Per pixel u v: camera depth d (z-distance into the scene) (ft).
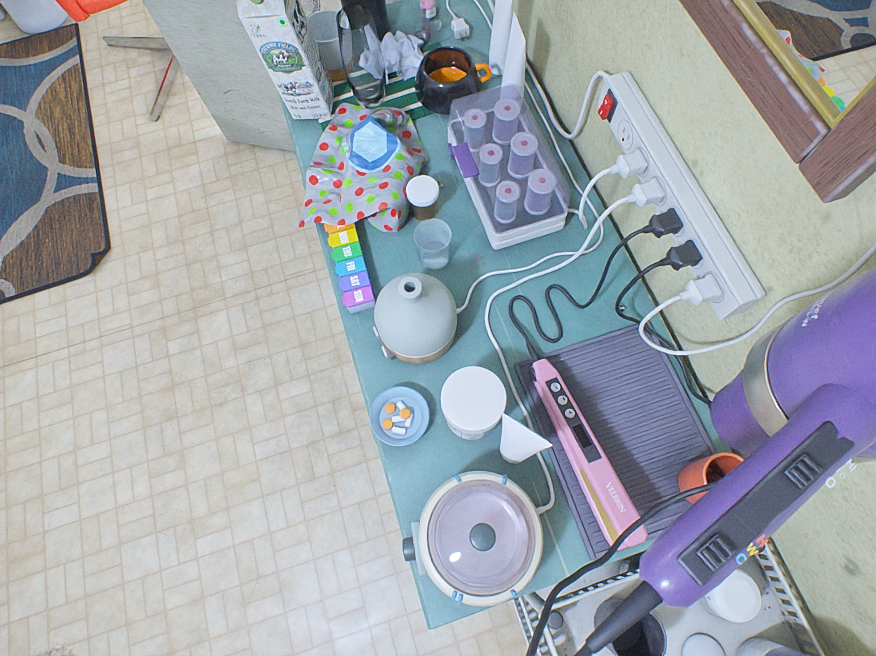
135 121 6.605
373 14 3.087
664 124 2.145
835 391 0.921
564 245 2.719
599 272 2.656
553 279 2.651
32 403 5.317
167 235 5.980
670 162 2.075
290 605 4.570
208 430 5.152
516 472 2.319
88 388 5.353
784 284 1.776
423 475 2.329
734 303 1.886
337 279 2.696
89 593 4.663
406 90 3.123
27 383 5.397
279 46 2.560
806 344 0.998
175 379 5.354
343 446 5.048
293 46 2.569
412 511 2.276
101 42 7.128
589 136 2.815
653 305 2.581
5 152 6.456
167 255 5.885
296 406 5.207
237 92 5.539
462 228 2.778
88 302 5.708
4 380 5.418
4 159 6.417
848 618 1.990
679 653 2.232
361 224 2.809
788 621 2.243
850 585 1.922
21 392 5.364
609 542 2.158
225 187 6.190
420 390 2.469
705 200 2.006
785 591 2.194
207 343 5.484
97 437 5.167
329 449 5.042
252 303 5.632
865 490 1.712
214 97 5.701
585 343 2.500
